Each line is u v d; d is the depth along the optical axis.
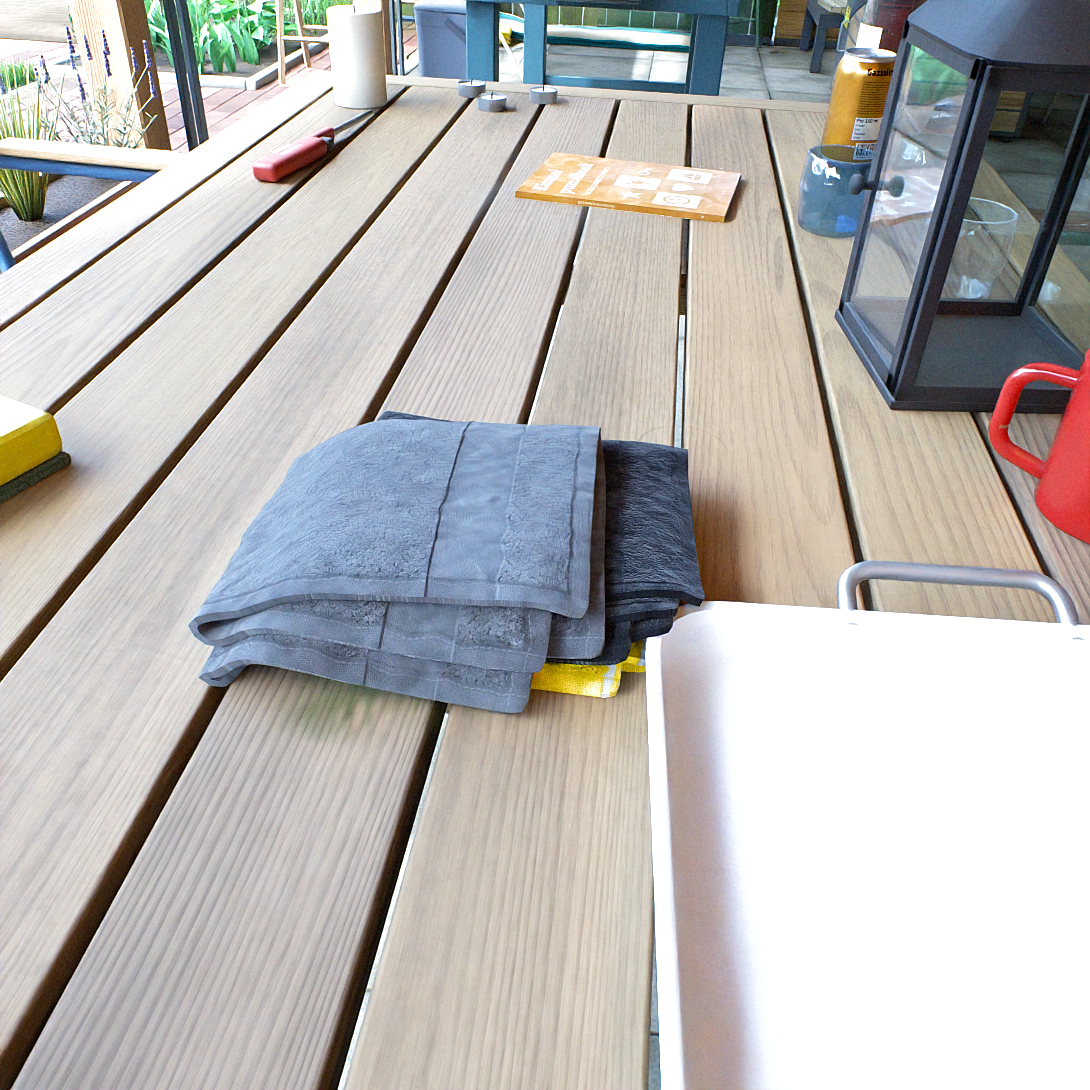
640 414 0.632
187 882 0.348
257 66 4.768
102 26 2.130
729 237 0.907
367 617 0.414
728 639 0.445
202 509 0.531
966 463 0.596
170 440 0.587
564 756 0.400
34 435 0.533
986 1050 0.306
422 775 0.407
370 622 0.413
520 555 0.427
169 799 0.377
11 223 1.872
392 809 0.376
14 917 0.334
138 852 0.372
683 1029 0.303
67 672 0.429
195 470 0.561
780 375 0.683
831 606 0.482
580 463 0.491
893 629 0.438
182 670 0.432
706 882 0.352
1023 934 0.339
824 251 0.885
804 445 0.607
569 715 0.418
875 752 0.404
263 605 0.415
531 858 0.360
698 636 0.443
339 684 0.428
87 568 0.496
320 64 4.988
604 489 0.495
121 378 0.647
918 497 0.564
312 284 0.786
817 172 1.086
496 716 0.416
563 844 0.366
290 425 0.606
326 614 0.413
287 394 0.637
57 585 0.476
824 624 0.439
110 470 0.558
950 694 0.432
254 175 0.990
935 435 0.622
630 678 0.437
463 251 0.881
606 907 0.345
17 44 5.138
